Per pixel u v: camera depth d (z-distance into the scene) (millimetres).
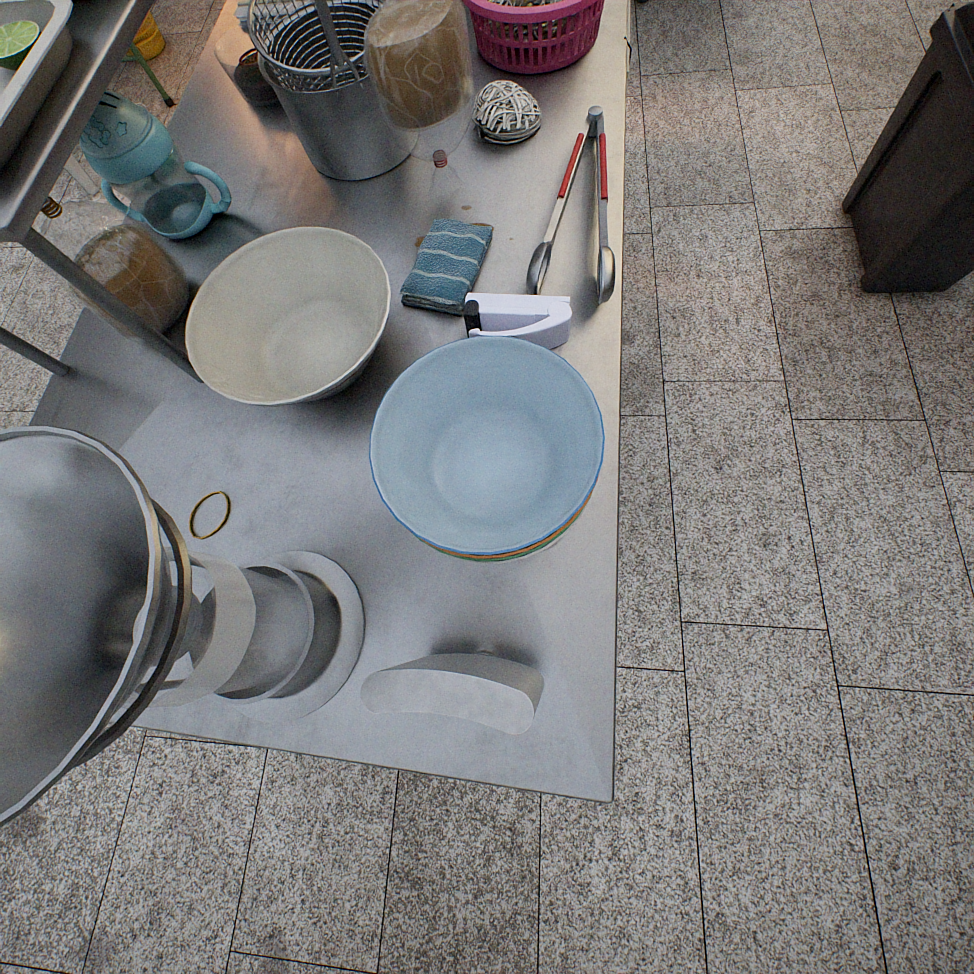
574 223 516
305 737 371
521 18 537
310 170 589
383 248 533
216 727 380
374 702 262
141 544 229
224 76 675
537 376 361
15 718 205
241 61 645
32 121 337
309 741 369
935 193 1045
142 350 520
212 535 437
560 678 365
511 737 355
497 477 376
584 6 536
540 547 321
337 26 550
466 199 545
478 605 390
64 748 186
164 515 218
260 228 564
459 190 551
